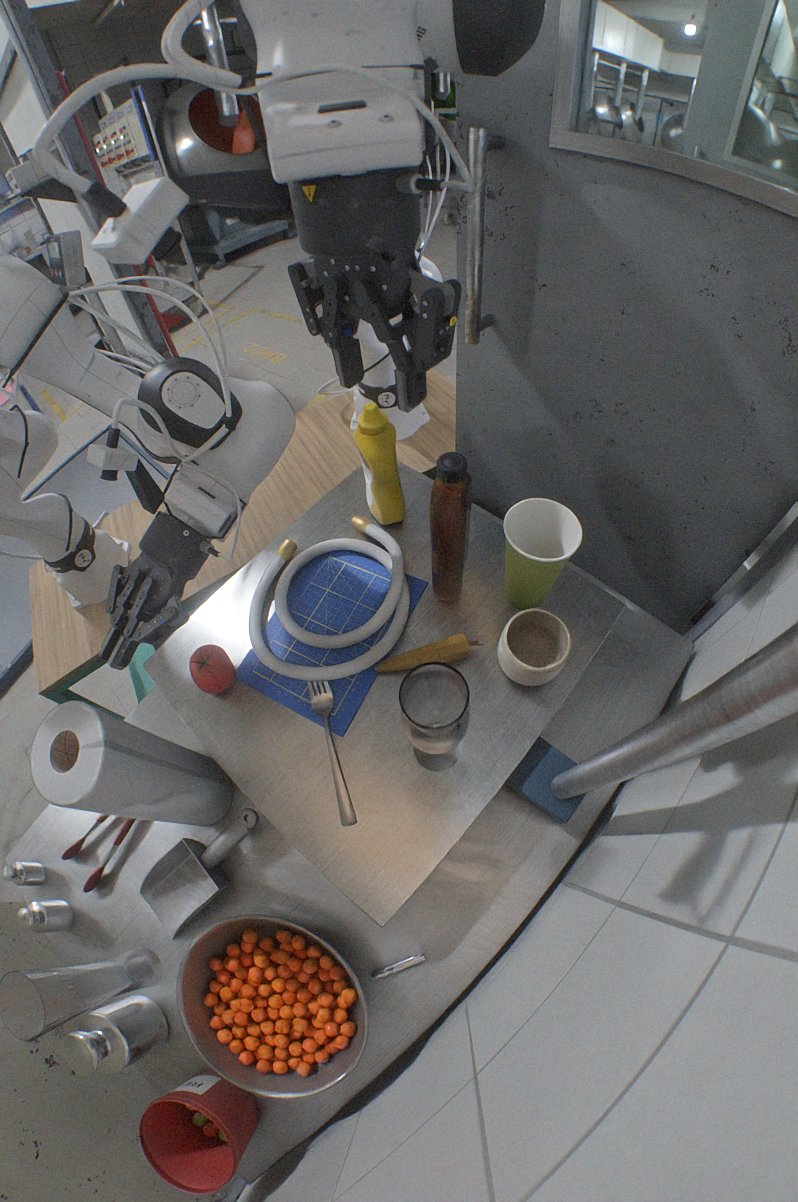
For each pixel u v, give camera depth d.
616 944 0.263
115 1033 0.308
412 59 0.114
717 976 0.149
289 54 0.101
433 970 0.441
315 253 0.202
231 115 2.135
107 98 1.732
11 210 2.206
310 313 0.281
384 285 0.225
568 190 0.366
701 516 0.600
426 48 0.141
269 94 0.120
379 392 0.851
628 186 0.324
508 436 0.752
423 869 0.441
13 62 0.416
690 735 0.205
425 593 0.611
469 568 0.628
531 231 0.436
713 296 0.364
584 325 0.501
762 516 0.521
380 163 0.127
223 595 0.623
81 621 0.764
